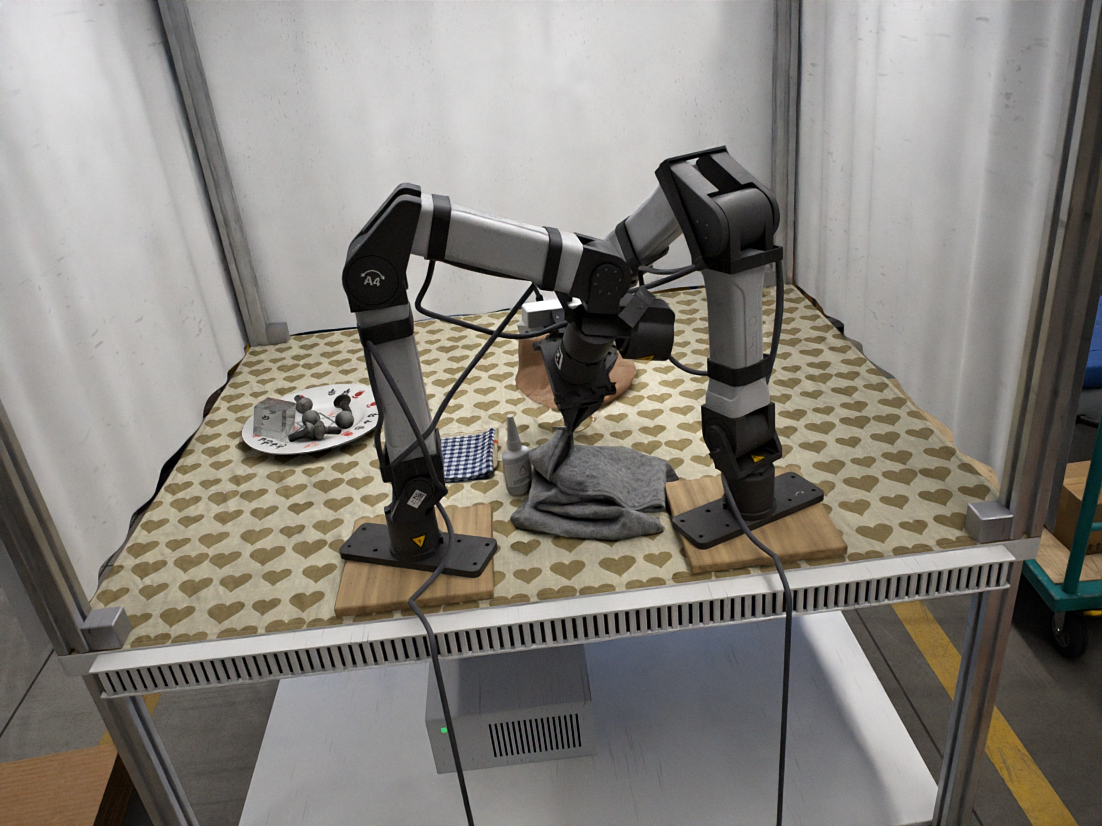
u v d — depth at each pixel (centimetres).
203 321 163.1
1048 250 88.9
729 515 109.3
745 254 96.2
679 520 109.4
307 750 158.9
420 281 187.8
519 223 93.7
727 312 98.5
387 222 86.9
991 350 112.1
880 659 196.2
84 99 125.3
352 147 173.7
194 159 169.6
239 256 177.3
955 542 103.7
